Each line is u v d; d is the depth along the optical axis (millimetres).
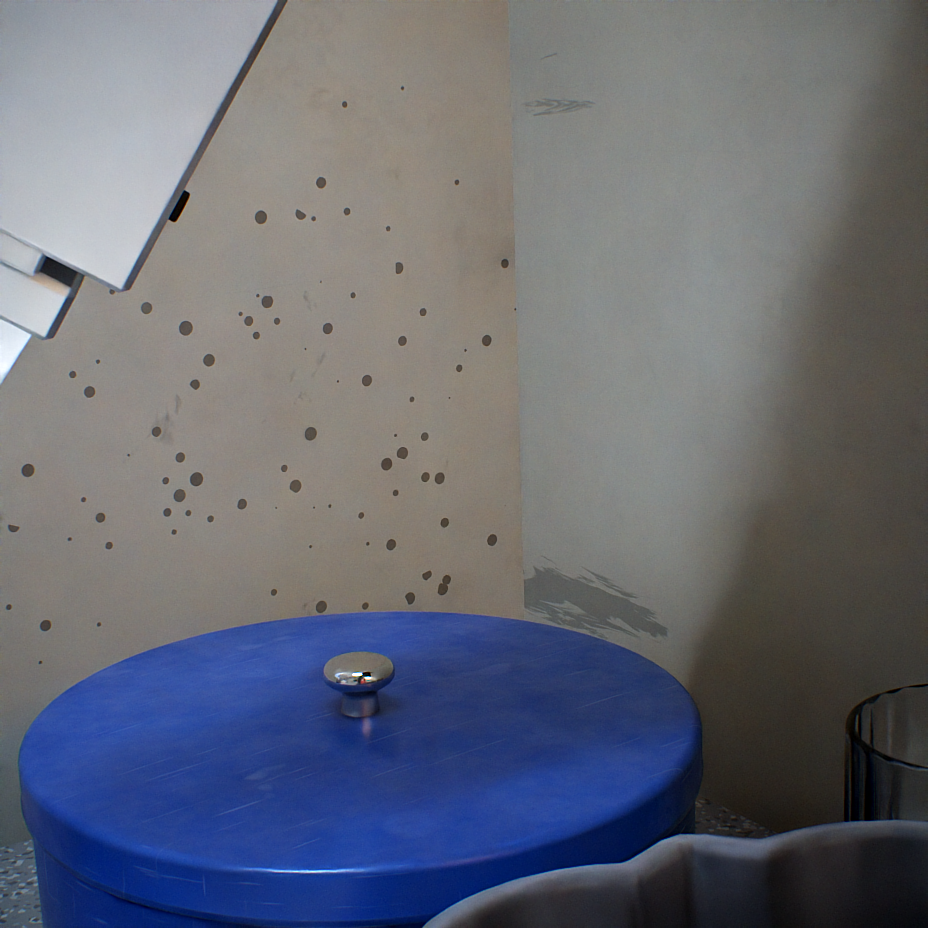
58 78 294
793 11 578
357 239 690
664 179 646
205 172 649
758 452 627
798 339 601
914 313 556
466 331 726
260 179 662
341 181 681
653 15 637
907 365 562
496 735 501
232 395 672
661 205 650
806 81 579
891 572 582
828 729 619
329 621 608
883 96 552
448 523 738
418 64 691
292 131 666
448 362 724
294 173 669
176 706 531
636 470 688
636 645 705
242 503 682
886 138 554
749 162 607
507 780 472
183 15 290
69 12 289
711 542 657
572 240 698
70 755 498
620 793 463
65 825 459
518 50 708
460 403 731
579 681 542
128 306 642
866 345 575
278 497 691
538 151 708
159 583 668
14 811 651
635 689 535
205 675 557
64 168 301
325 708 524
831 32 566
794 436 611
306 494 698
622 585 707
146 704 534
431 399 722
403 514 725
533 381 736
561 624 747
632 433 686
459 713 517
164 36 292
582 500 720
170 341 653
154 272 645
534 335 730
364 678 510
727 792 671
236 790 470
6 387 621
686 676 682
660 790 468
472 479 741
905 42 541
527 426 745
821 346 593
